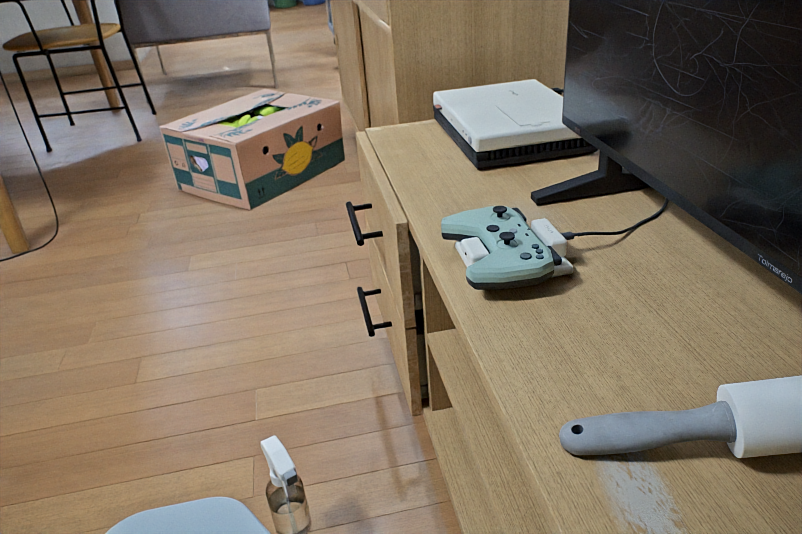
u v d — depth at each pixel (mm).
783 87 499
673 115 648
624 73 729
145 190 2205
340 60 2365
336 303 1502
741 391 439
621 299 639
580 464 462
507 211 740
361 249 1724
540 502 451
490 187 900
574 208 823
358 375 1270
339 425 1153
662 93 661
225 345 1389
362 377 1264
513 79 1284
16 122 3086
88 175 2374
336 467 1068
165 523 756
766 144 527
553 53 1273
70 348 1421
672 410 502
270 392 1245
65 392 1289
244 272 1661
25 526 1009
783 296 624
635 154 734
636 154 732
